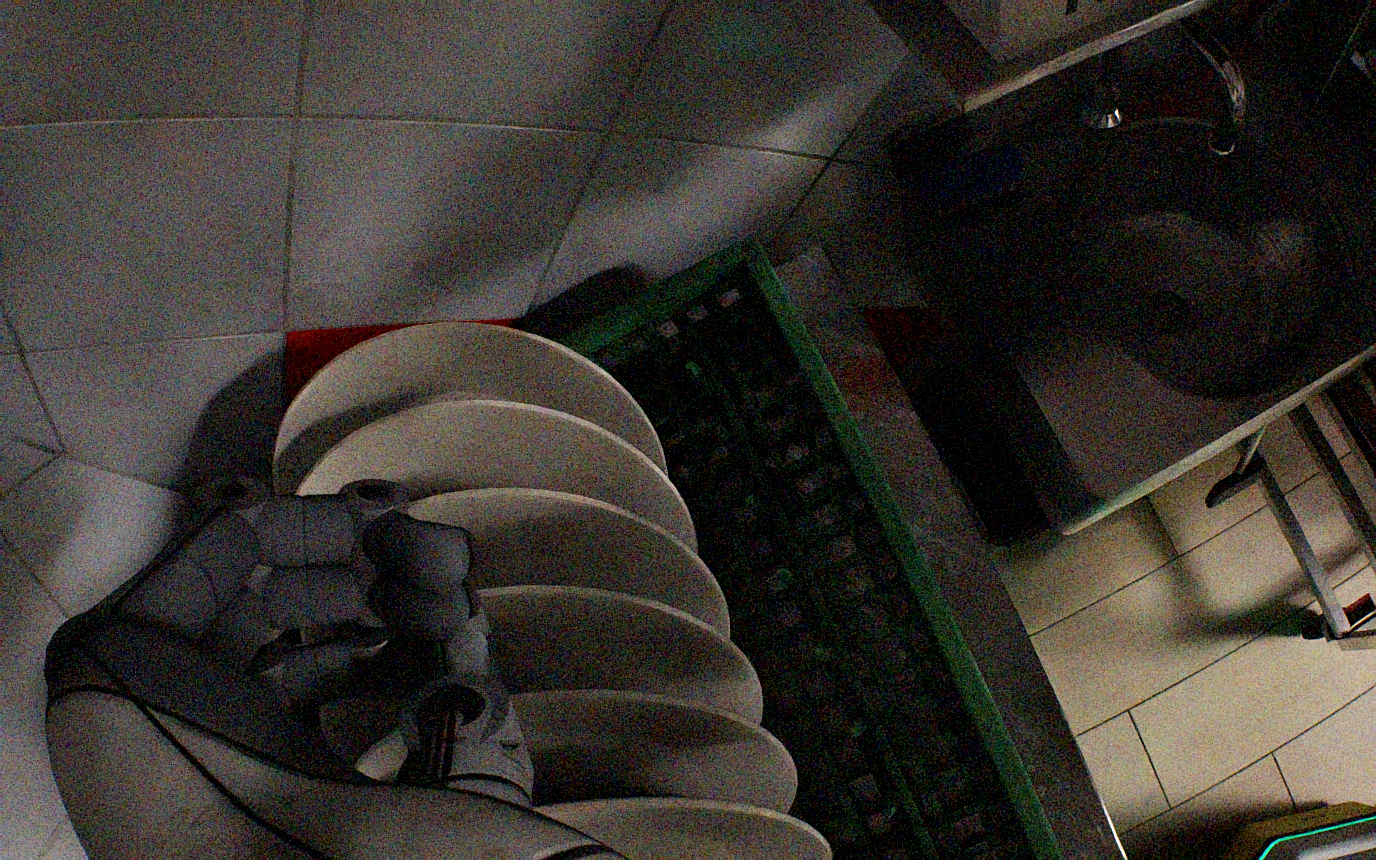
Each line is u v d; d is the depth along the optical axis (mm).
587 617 385
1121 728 1153
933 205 594
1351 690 1026
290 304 512
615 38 423
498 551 422
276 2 319
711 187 579
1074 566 1266
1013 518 1321
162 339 484
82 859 390
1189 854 1043
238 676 89
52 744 79
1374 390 734
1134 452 509
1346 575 1088
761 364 594
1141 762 1123
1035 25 329
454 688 140
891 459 556
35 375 450
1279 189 556
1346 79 757
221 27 316
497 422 415
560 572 438
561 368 455
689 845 382
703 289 546
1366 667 1028
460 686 140
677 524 475
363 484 156
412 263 529
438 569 142
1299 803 1001
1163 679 1154
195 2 298
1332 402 833
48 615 461
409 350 432
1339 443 1156
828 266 619
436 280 555
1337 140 516
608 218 568
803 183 614
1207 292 638
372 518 147
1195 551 1200
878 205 681
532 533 412
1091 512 558
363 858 58
